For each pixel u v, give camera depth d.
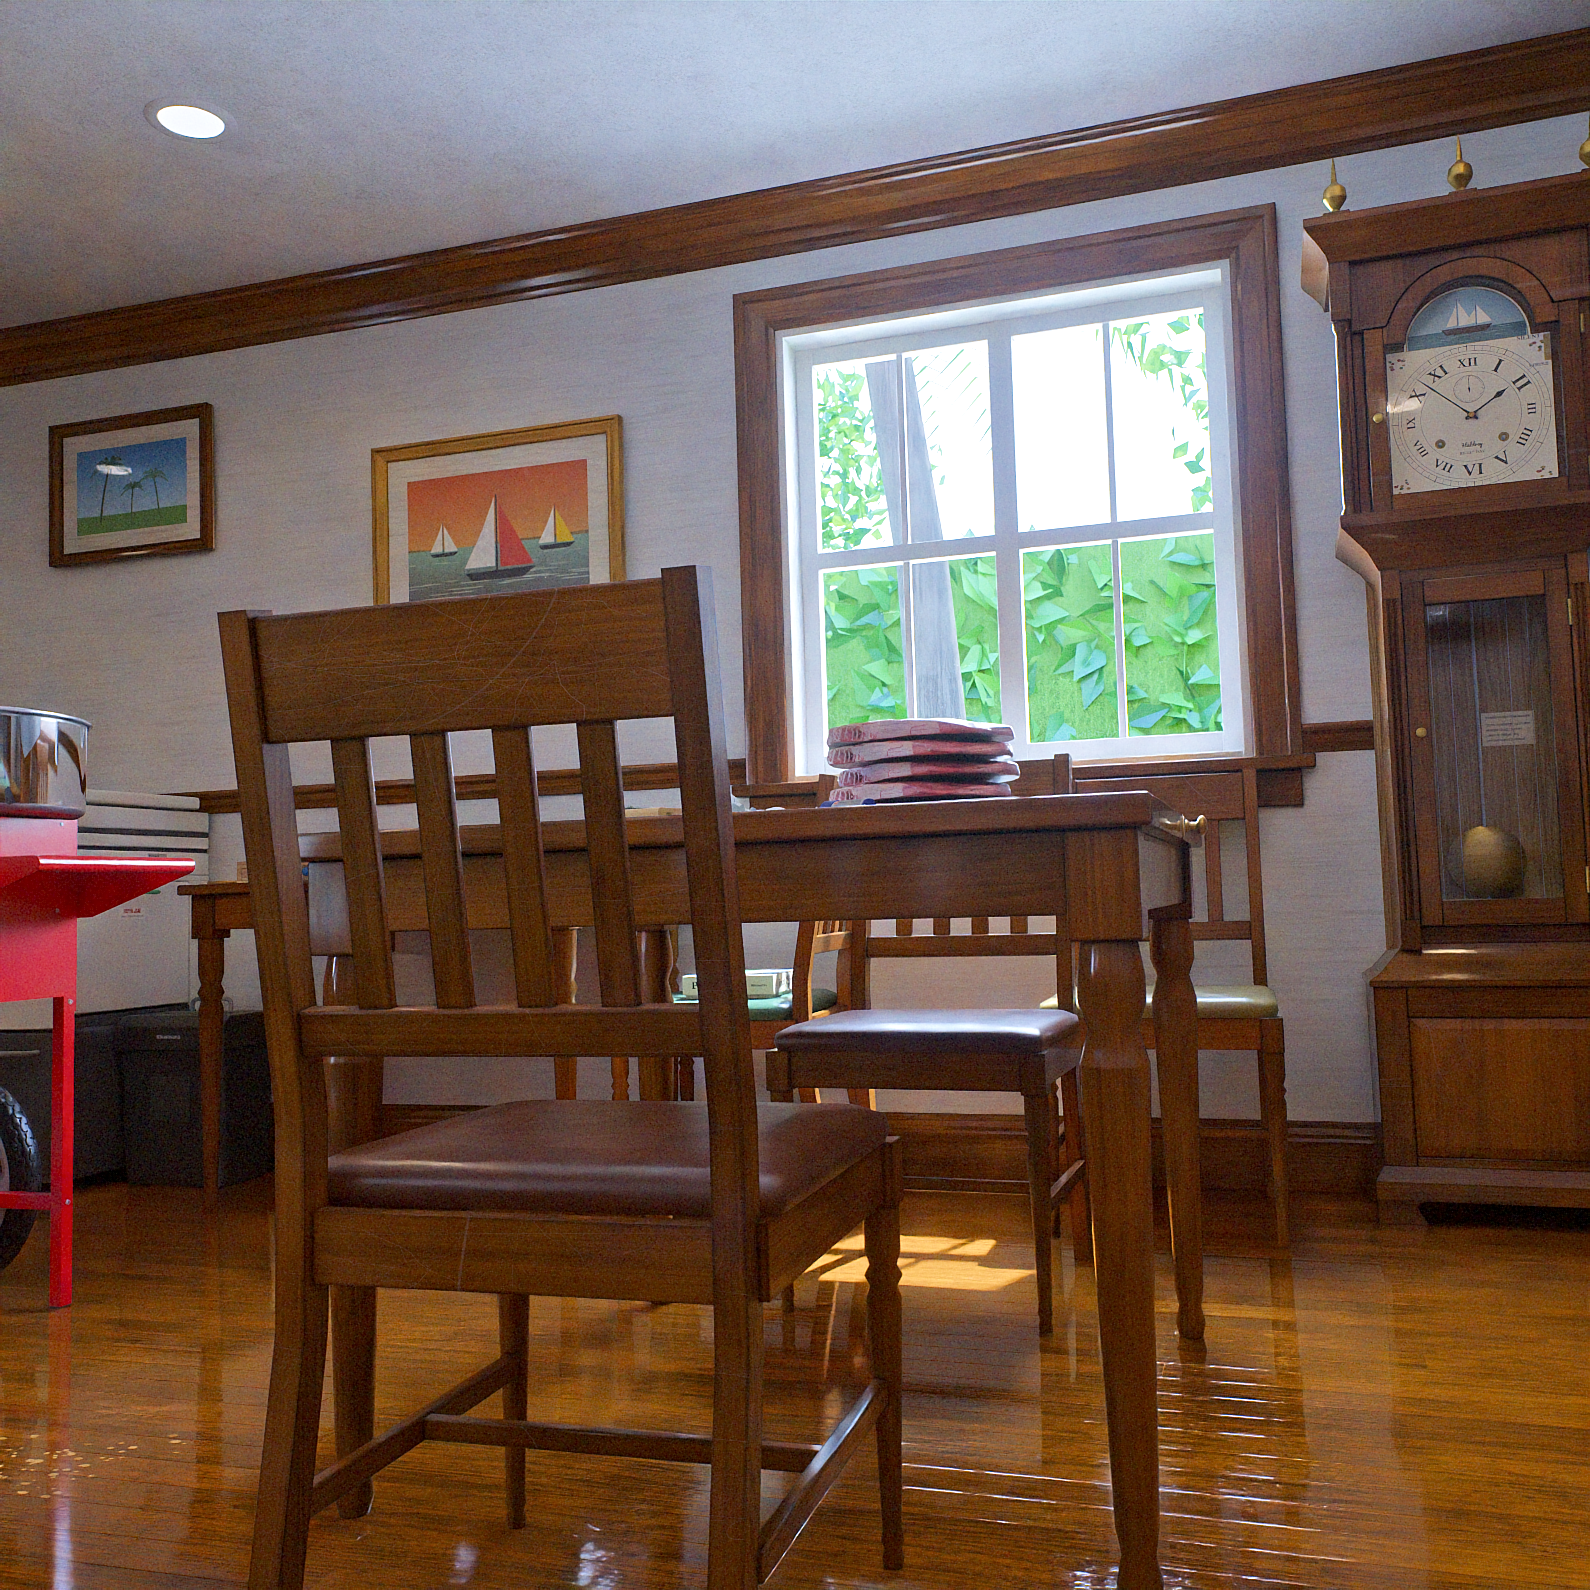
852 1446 1.347
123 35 2.956
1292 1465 1.710
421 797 1.184
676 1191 1.173
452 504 3.964
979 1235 2.878
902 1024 2.388
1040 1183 2.248
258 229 3.793
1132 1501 1.376
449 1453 1.822
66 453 4.386
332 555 4.104
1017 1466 1.726
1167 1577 1.443
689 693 1.095
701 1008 1.121
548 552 3.865
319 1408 1.239
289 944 1.229
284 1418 1.212
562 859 1.594
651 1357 2.174
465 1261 1.195
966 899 1.453
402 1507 1.665
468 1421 1.406
